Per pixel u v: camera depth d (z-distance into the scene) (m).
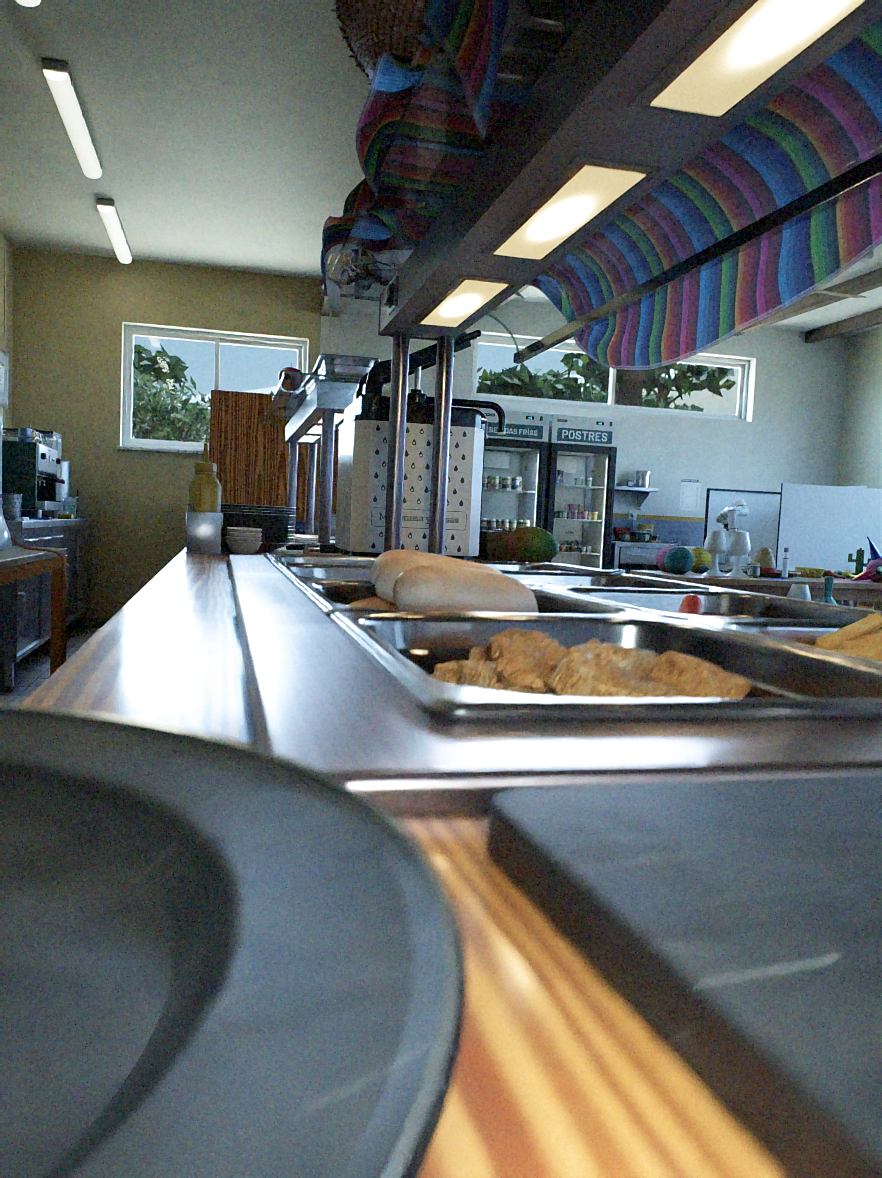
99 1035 0.136
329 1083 0.107
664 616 0.721
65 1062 0.129
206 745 0.254
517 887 0.204
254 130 4.801
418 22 0.866
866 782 0.255
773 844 0.199
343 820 0.198
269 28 3.791
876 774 0.264
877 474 8.511
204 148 5.068
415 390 1.810
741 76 0.660
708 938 0.151
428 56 0.812
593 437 7.770
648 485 8.403
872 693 0.465
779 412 8.845
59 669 0.459
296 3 3.598
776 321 8.019
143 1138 0.099
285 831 0.194
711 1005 0.132
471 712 0.323
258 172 5.385
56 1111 0.119
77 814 0.225
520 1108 0.128
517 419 7.581
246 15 3.701
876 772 0.291
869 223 0.829
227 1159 0.094
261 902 0.161
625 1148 0.121
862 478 8.708
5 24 3.855
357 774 0.253
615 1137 0.123
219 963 0.143
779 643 0.556
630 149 0.805
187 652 0.534
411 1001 0.124
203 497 1.845
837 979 0.139
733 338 8.665
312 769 0.228
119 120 4.754
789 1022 0.126
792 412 8.878
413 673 0.383
